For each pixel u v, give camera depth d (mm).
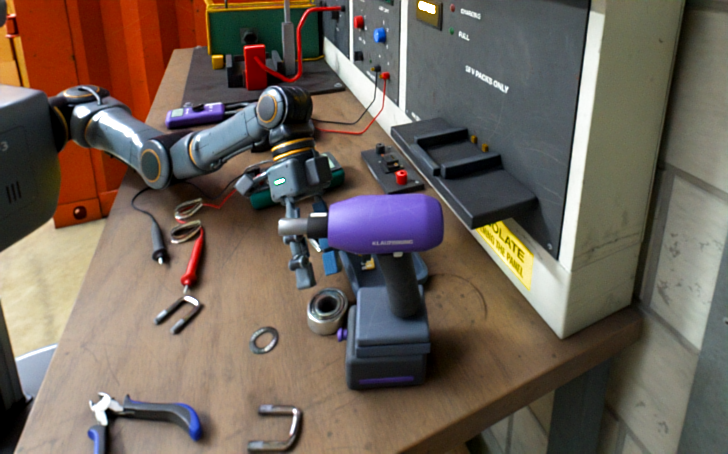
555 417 612
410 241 413
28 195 761
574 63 449
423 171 593
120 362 468
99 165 1899
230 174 840
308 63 1545
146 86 1914
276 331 508
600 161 461
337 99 1243
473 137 640
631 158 485
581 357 495
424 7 765
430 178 573
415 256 612
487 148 615
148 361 470
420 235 413
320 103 1210
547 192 504
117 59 1871
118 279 580
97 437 388
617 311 548
